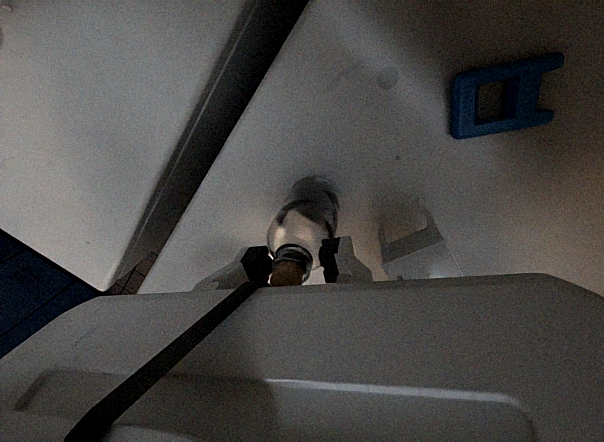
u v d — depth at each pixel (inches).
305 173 8.12
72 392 3.58
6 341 48.75
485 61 6.09
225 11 6.57
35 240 11.90
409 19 5.99
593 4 5.36
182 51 7.17
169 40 7.10
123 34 7.25
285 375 2.86
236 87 9.88
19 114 9.02
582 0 5.36
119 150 8.95
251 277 5.96
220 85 8.51
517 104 5.98
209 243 10.11
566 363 2.26
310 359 2.94
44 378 3.94
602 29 5.50
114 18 7.10
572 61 5.82
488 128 6.29
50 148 9.43
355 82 6.76
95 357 3.89
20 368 4.00
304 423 2.50
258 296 4.06
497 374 2.34
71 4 7.14
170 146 8.58
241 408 2.78
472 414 2.22
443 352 2.62
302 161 7.97
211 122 10.04
